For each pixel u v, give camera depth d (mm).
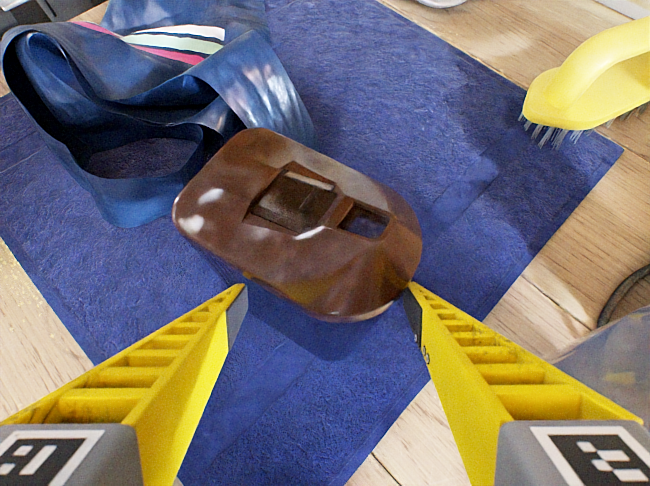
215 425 263
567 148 360
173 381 104
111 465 75
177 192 315
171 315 296
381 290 159
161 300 302
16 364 287
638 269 308
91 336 290
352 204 161
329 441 258
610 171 354
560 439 77
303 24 439
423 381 274
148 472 89
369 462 257
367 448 256
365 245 149
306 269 161
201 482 249
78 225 331
